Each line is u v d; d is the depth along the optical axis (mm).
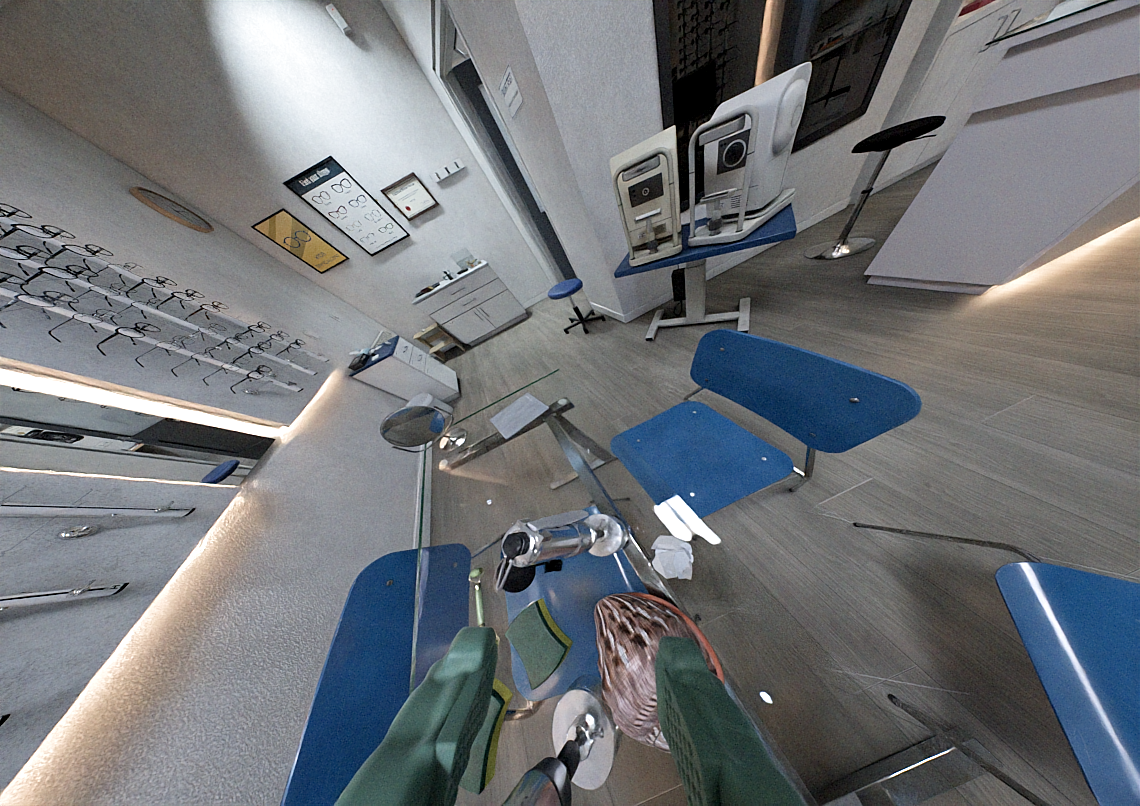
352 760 323
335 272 2358
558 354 2186
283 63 1522
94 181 1322
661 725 78
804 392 460
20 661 444
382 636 425
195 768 525
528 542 204
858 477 844
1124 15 595
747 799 50
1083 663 326
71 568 535
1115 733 293
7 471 556
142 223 1367
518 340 2728
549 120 1089
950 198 984
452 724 61
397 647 428
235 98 1549
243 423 1055
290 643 739
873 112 1544
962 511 707
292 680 696
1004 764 473
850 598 676
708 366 637
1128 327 846
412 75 1718
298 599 815
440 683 74
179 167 1655
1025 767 465
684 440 756
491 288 2641
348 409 1564
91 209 1202
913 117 1617
